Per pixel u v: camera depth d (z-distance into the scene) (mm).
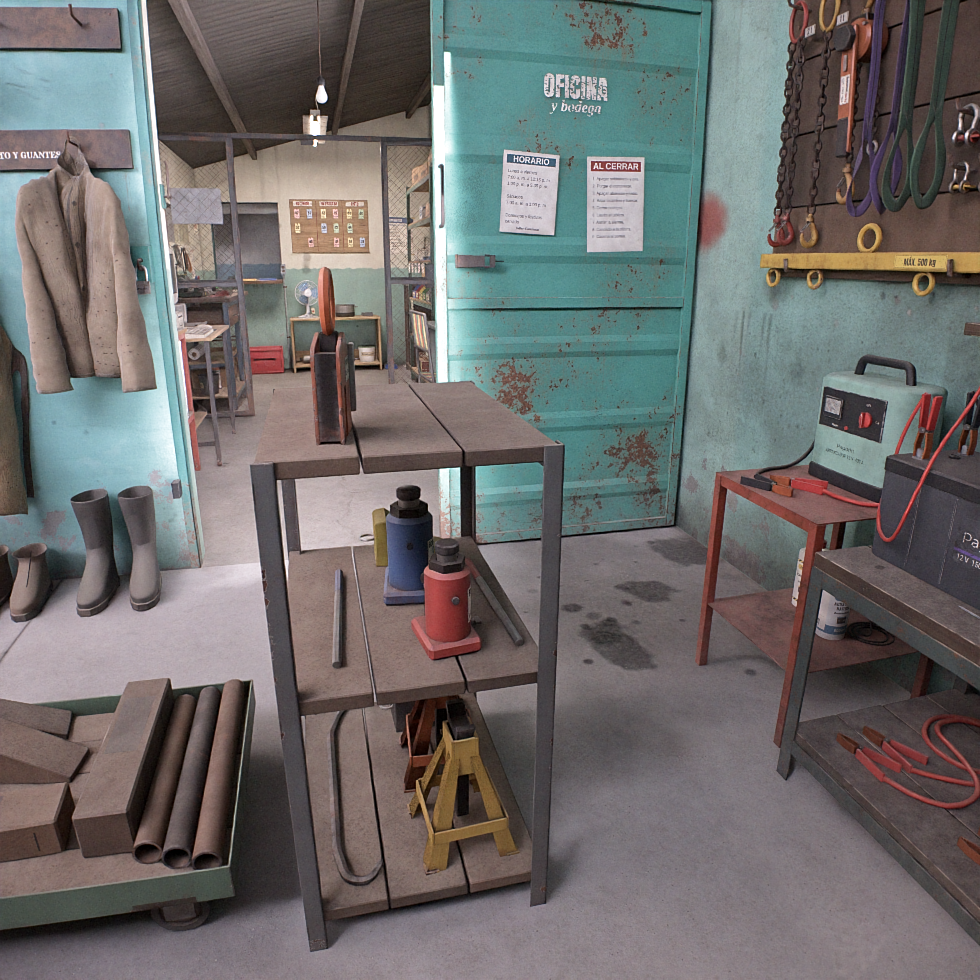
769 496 1606
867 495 1579
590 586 2448
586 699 1802
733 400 2531
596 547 2790
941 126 1484
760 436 2388
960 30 1463
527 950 1114
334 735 1527
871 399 1543
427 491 3484
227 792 1187
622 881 1248
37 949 1084
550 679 1058
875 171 1605
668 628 2159
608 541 2851
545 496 964
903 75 1557
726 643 2068
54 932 1117
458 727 1156
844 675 1892
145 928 1136
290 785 1000
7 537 2380
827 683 1856
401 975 1070
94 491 2368
